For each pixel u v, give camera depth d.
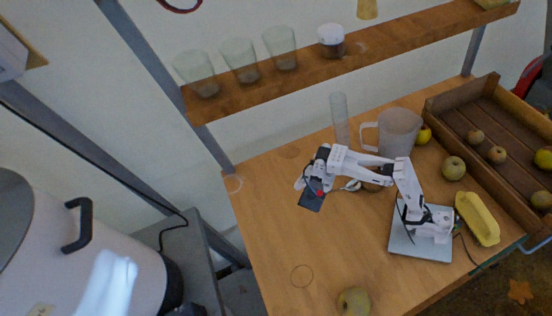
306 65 0.648
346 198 0.785
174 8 0.469
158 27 0.627
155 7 0.601
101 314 0.533
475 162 0.771
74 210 0.541
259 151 1.047
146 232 0.883
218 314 0.741
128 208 0.950
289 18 0.751
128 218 0.980
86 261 0.504
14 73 0.451
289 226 0.740
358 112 1.160
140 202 0.955
